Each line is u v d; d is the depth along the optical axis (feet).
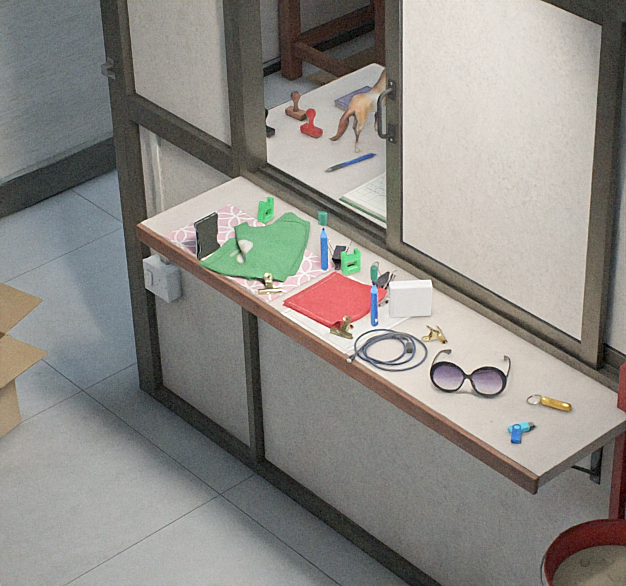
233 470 15.581
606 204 10.953
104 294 17.819
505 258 11.912
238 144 13.701
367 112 13.976
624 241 11.127
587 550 11.669
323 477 14.884
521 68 11.065
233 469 15.591
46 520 15.116
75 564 14.670
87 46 18.867
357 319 12.218
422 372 11.769
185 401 16.165
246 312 14.593
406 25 11.727
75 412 16.297
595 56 10.548
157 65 14.281
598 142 10.791
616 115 10.608
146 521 15.073
